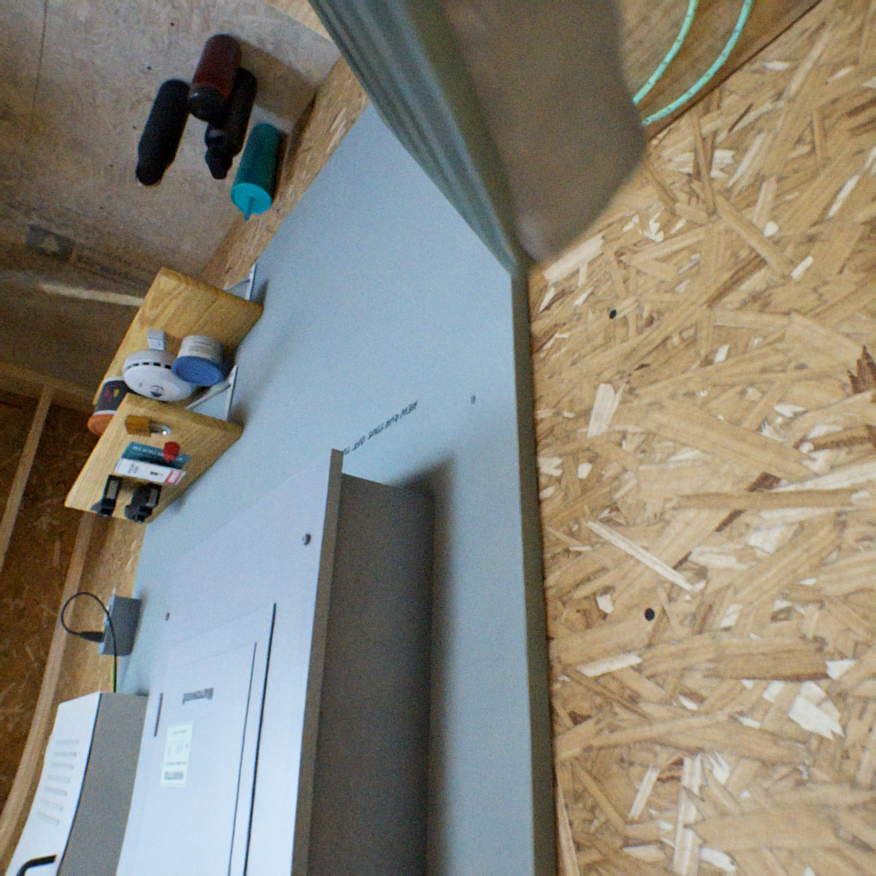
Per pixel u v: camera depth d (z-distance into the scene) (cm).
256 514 55.9
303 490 48.9
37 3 120.4
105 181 157.7
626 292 43.7
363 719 42.1
